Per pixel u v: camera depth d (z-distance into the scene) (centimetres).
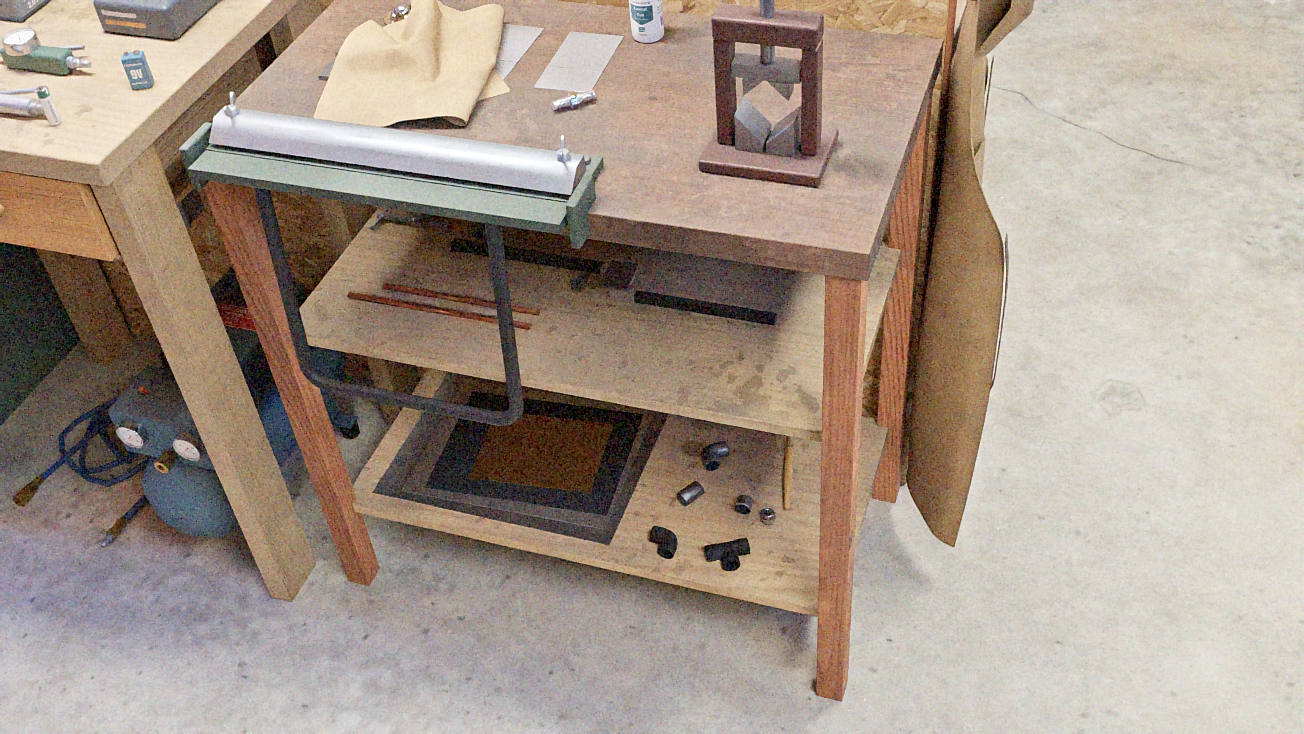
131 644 215.0
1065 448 230.4
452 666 207.3
